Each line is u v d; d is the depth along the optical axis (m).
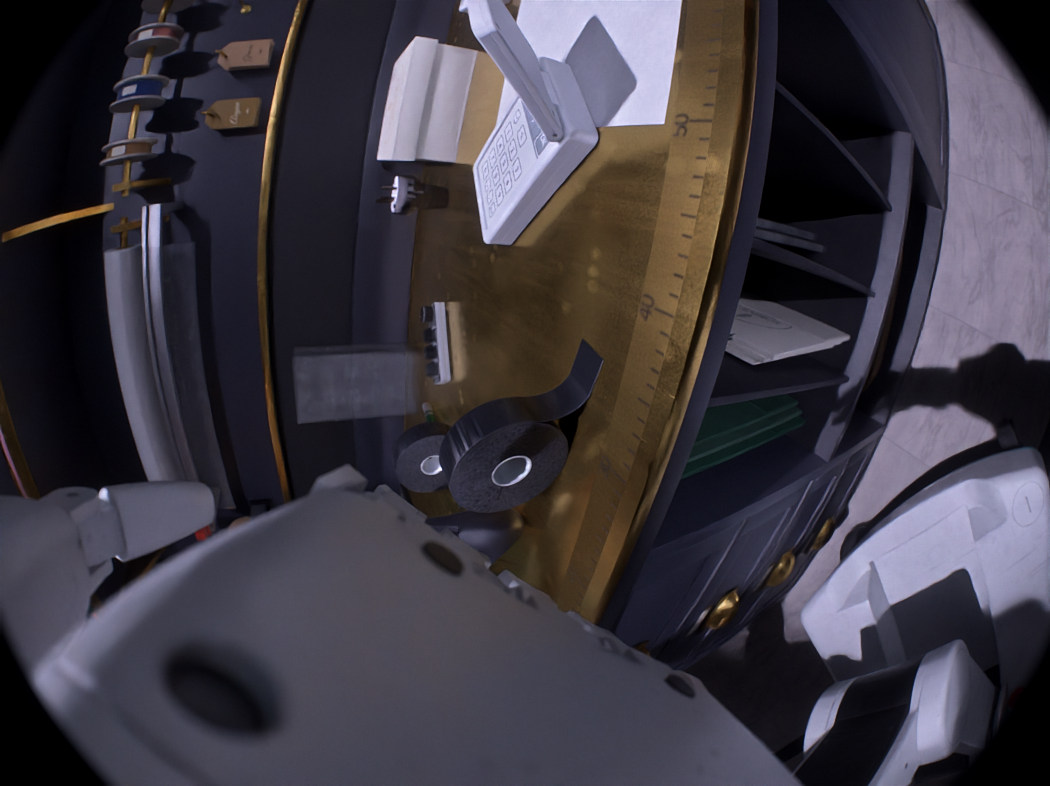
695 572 0.403
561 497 0.300
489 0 0.145
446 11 0.485
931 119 0.338
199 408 0.585
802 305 0.508
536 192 0.276
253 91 0.419
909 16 0.221
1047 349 0.313
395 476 0.838
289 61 0.420
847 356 0.450
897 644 0.423
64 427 0.363
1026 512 0.224
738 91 0.140
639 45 0.184
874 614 0.453
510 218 0.303
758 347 0.367
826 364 0.480
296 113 0.485
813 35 0.220
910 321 0.589
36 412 0.278
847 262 0.433
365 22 0.454
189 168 0.423
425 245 0.598
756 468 0.447
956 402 0.556
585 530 0.275
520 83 0.176
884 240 0.375
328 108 0.506
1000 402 0.444
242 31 0.352
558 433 0.270
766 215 0.539
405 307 0.701
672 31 0.160
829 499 0.599
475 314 0.427
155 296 0.395
